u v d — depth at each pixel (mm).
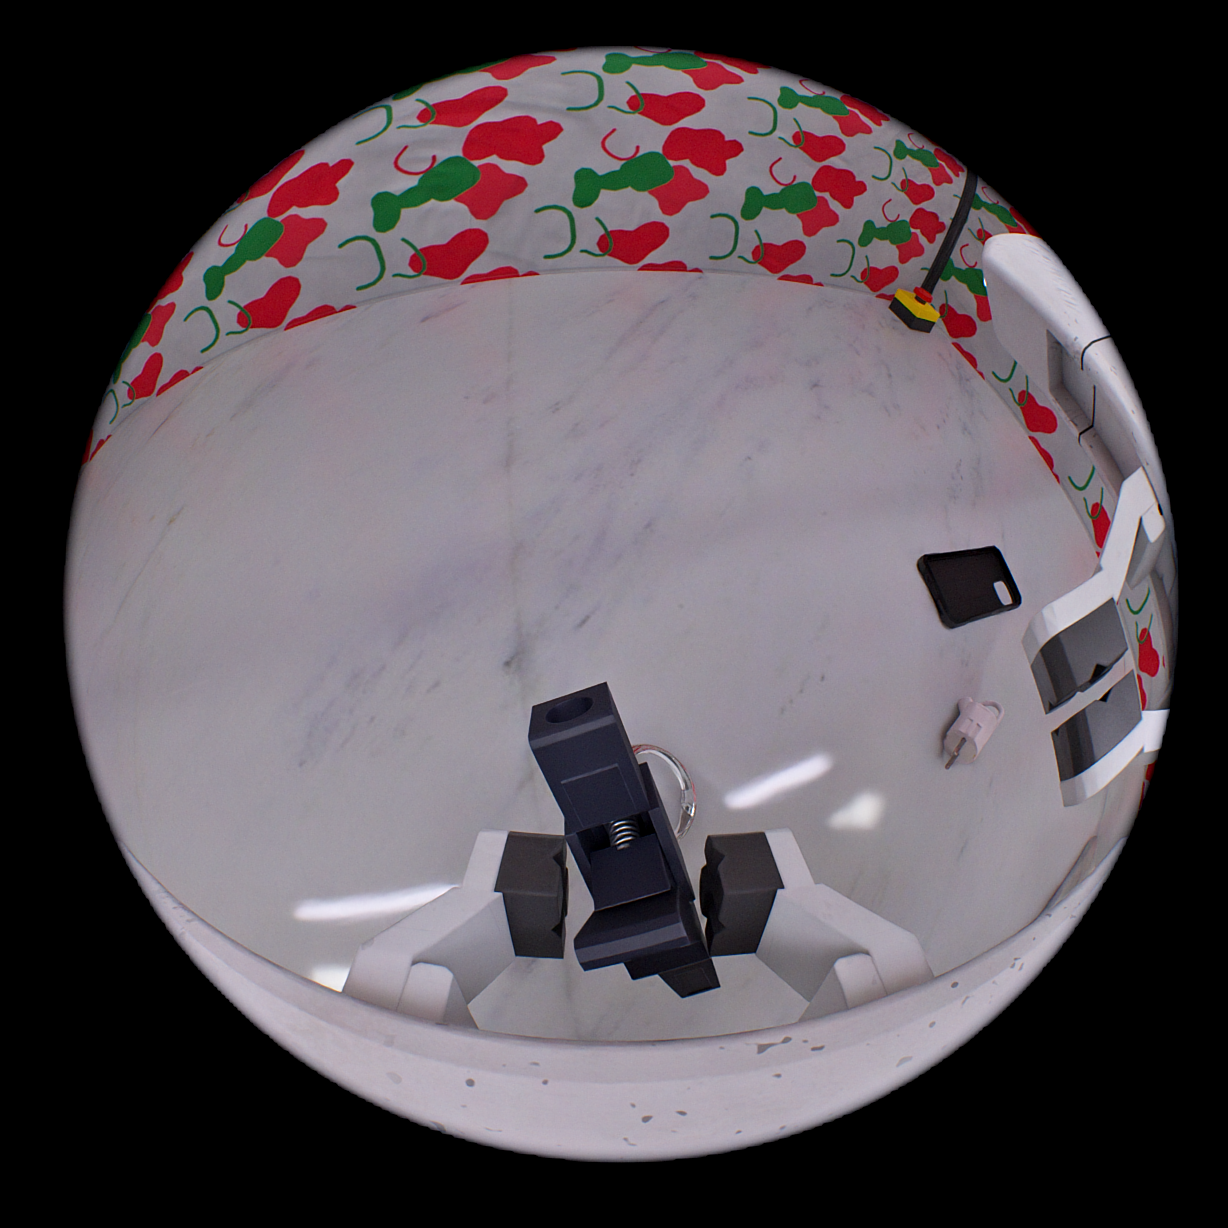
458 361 485
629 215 542
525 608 371
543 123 368
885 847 324
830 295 721
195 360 431
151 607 308
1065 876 312
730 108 377
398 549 376
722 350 560
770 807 330
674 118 394
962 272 648
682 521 428
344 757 300
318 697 314
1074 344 55
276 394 437
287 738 296
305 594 346
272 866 251
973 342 714
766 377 549
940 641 418
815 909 62
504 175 431
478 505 405
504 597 372
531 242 541
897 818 336
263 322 460
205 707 288
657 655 370
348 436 420
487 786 310
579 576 389
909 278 735
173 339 366
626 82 317
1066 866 318
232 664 309
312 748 297
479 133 355
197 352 422
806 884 68
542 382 484
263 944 217
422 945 53
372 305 527
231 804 262
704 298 621
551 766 78
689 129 416
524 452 437
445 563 377
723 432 488
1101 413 63
